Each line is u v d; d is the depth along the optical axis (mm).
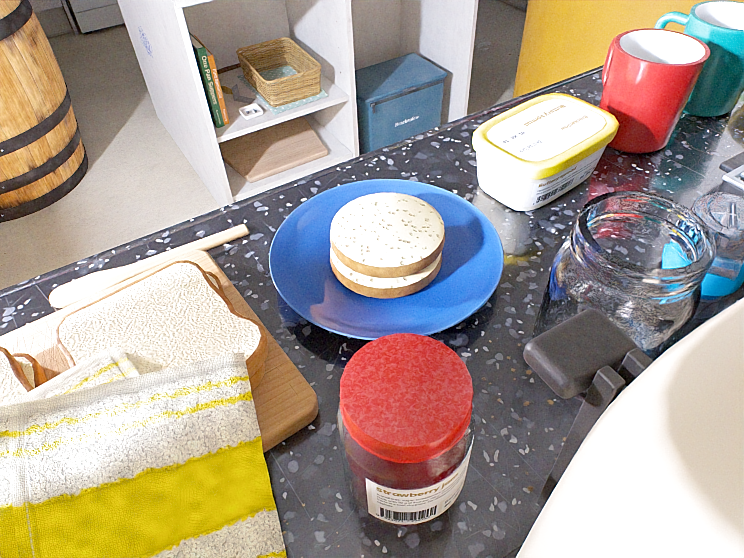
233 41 1925
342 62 1753
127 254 455
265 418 328
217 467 298
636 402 146
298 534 297
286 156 1920
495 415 344
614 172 517
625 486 137
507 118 488
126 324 348
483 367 369
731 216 350
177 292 366
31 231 1889
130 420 286
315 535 296
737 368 145
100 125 2370
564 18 1419
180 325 346
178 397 296
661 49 527
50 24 3013
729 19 571
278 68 1931
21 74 1703
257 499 298
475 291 398
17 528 257
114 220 1919
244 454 305
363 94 1917
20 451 271
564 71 1482
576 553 158
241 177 1877
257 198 503
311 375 368
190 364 305
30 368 342
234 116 1728
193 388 300
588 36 1372
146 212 1946
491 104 2411
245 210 492
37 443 275
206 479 294
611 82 512
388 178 520
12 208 1900
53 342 372
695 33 539
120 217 1930
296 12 1896
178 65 1586
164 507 285
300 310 382
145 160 2174
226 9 1847
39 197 1936
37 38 1768
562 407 346
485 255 423
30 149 1820
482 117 592
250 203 498
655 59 534
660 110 498
